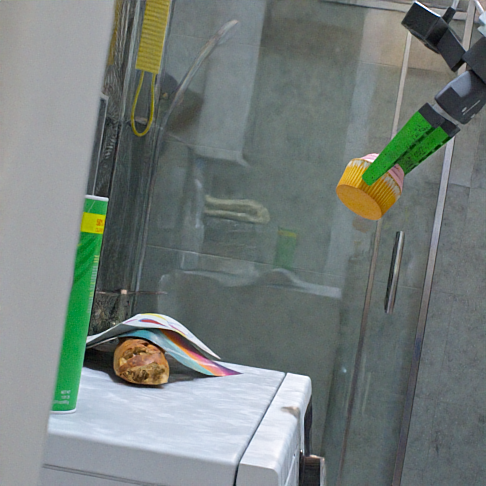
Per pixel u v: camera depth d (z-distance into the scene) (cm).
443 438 341.9
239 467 90.3
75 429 92.9
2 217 10.3
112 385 117.9
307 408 137.1
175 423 102.4
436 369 342.1
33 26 10.3
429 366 342.2
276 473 90.1
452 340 341.7
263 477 90.2
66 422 95.2
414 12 114.4
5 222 10.3
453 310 341.6
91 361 132.7
